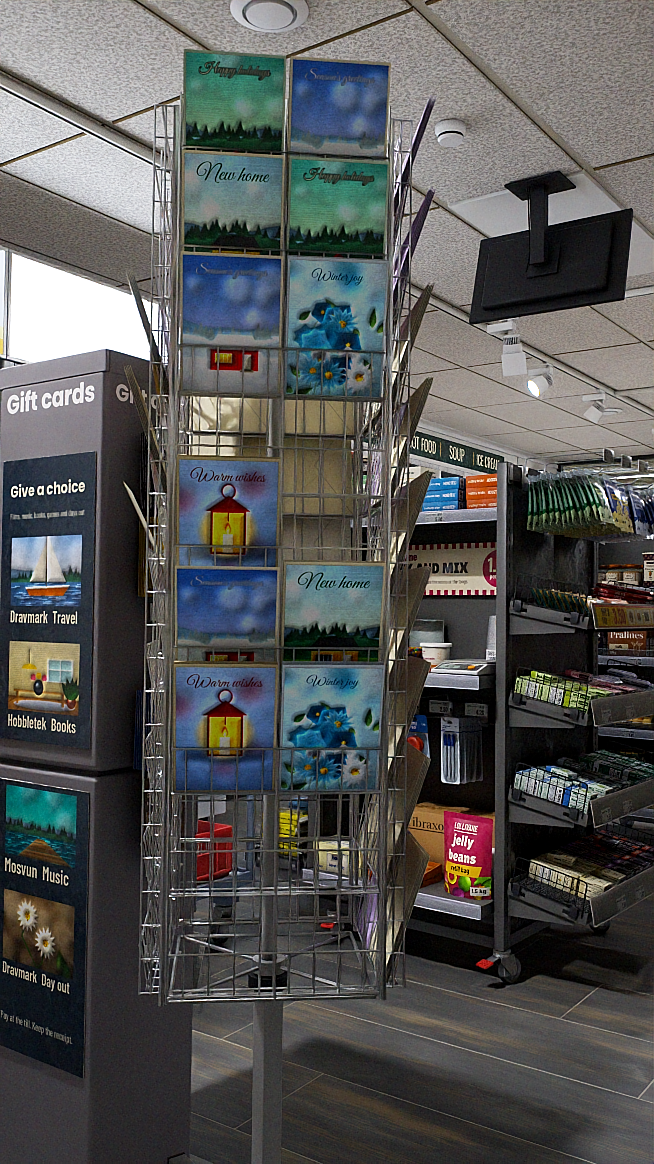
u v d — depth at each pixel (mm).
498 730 2845
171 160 1397
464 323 5725
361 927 1594
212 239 1340
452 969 2954
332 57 2987
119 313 4335
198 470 1300
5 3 2737
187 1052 1826
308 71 1331
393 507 1447
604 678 3165
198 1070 2289
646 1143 1996
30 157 3674
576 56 2966
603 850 3085
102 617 1676
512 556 2879
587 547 3308
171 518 1352
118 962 1694
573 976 2909
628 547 4669
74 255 4693
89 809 1672
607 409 8033
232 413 1669
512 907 2821
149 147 3605
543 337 5997
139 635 1740
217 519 1321
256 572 1290
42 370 1777
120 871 1699
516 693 2816
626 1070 2314
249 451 1695
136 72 3081
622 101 3223
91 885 1663
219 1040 2449
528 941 3214
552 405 8006
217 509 1317
